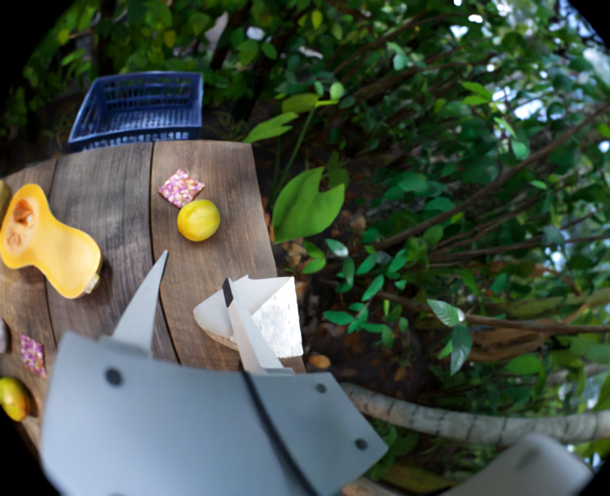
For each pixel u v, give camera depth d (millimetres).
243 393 59
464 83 216
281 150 1333
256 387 66
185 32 424
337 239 1344
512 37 224
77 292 122
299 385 83
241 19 562
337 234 1299
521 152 250
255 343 120
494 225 545
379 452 61
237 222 333
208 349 258
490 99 227
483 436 389
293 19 596
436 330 1738
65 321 120
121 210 211
